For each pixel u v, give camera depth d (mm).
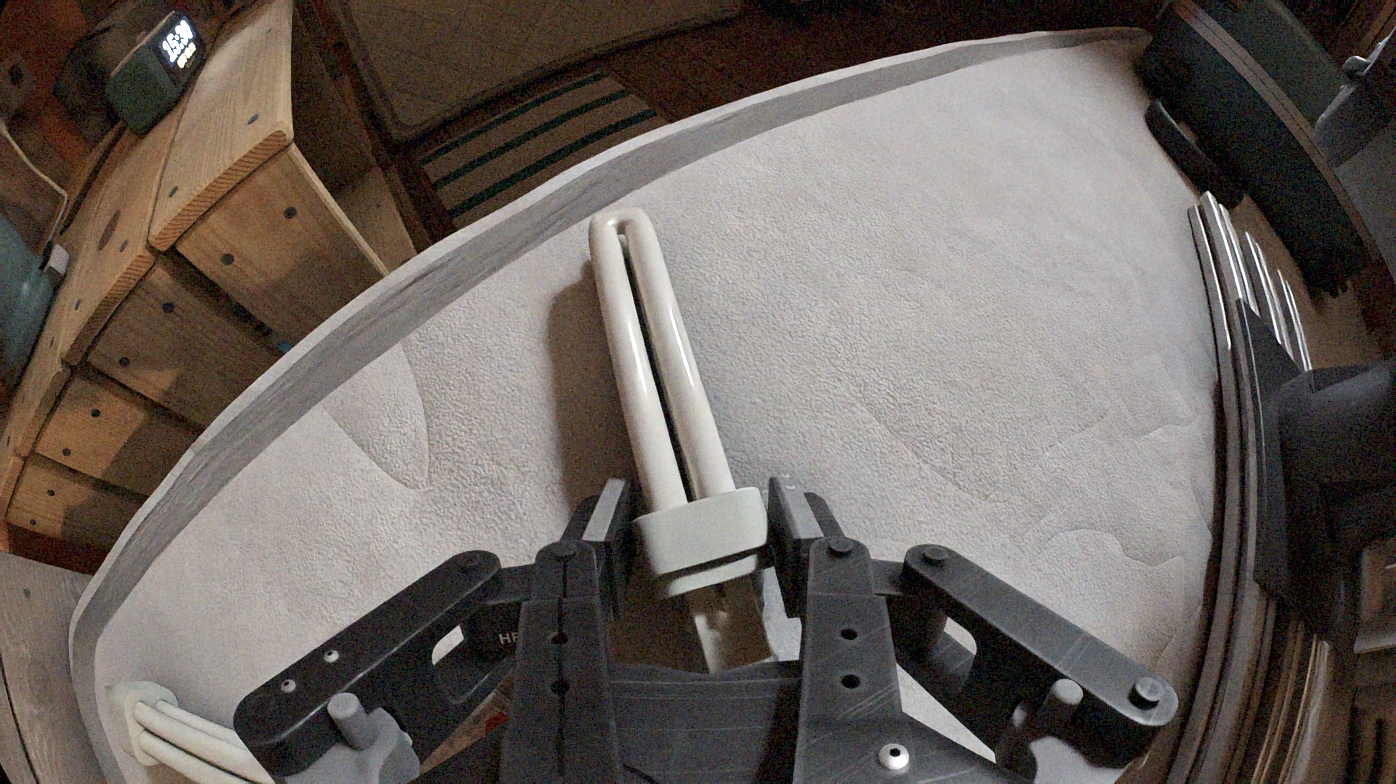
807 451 151
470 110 987
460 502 134
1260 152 277
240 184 139
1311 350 236
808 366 163
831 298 176
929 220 202
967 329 181
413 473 137
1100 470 161
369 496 132
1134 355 189
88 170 133
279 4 213
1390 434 61
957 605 69
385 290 163
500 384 152
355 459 136
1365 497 75
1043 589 141
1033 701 51
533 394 151
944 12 1539
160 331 139
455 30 798
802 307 174
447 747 94
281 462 132
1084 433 168
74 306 87
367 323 158
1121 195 239
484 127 953
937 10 1535
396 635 56
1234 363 181
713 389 156
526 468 142
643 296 142
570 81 1038
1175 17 279
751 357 162
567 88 1025
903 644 81
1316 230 246
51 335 78
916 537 145
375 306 160
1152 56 342
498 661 76
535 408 149
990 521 149
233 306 341
